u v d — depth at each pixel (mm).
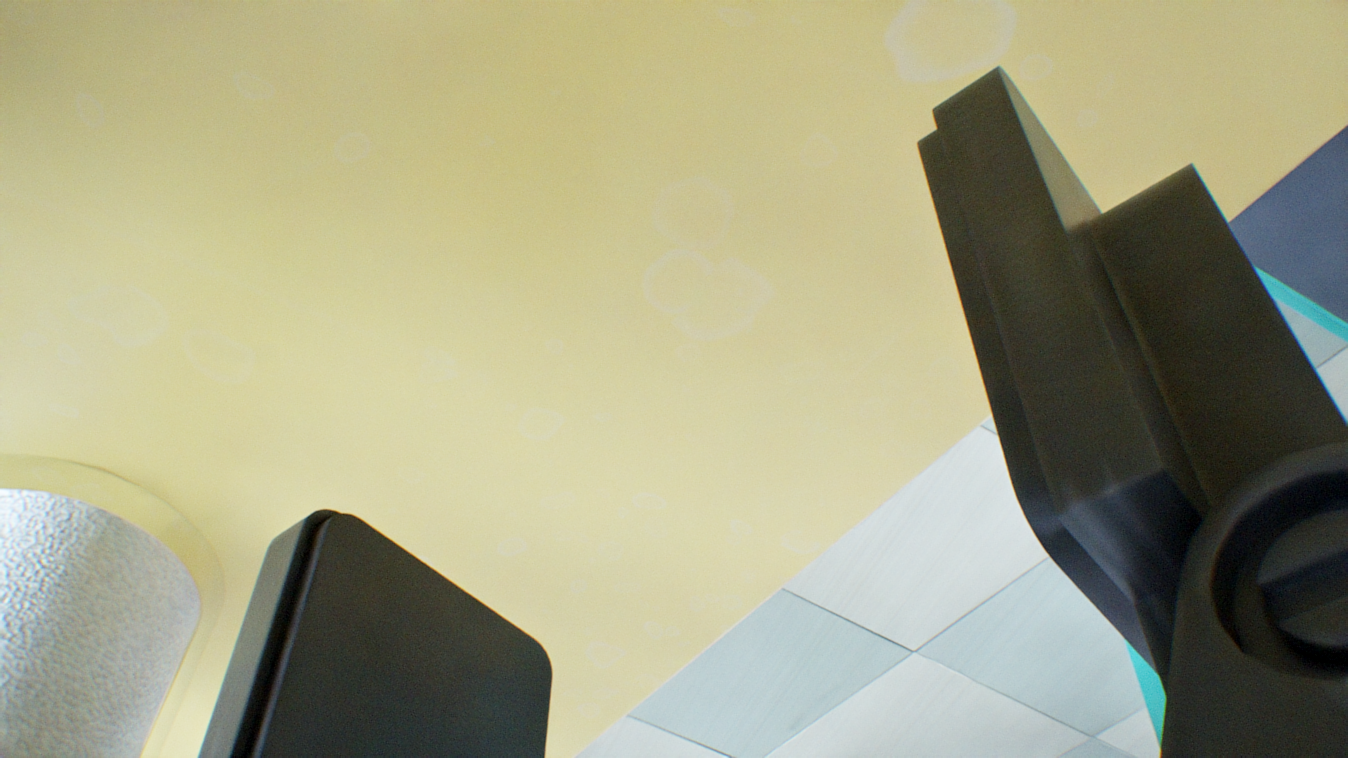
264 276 133
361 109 119
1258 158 122
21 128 121
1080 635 1392
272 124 120
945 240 74
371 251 131
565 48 115
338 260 131
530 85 117
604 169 124
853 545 1289
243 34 114
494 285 133
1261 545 52
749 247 130
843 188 125
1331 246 641
